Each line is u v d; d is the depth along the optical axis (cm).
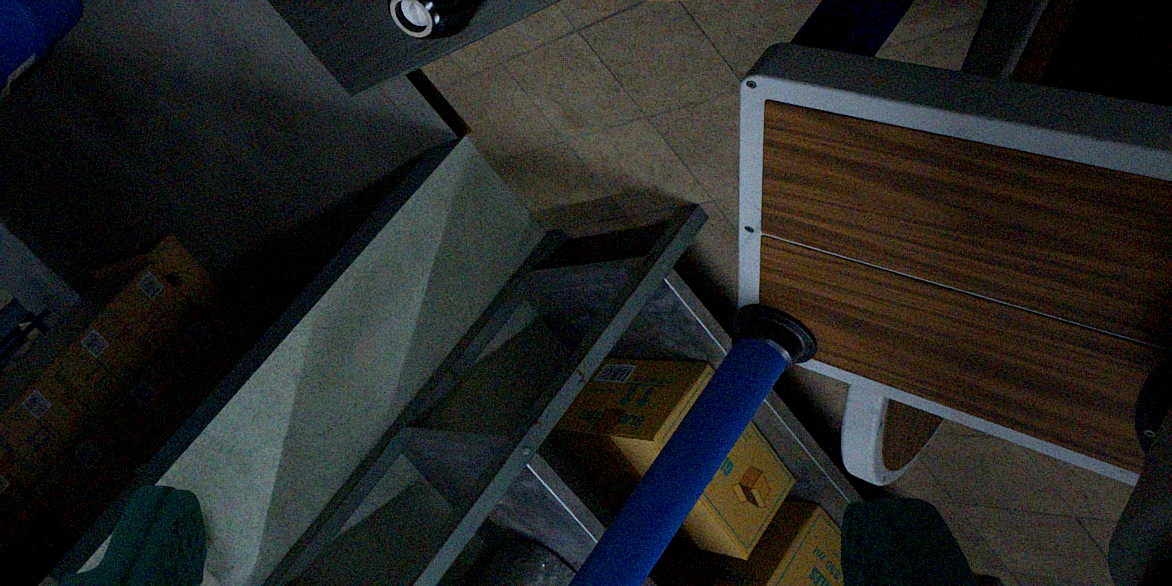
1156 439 45.4
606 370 208.9
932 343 59.3
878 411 78.6
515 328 217.9
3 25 275.8
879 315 60.5
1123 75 74.7
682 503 61.6
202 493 189.6
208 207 339.0
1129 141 44.3
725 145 172.0
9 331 654.0
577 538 175.6
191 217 355.5
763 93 54.9
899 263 56.8
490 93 202.6
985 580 206.7
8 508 359.5
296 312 206.0
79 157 387.4
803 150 55.6
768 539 201.4
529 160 209.5
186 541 18.4
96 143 365.1
